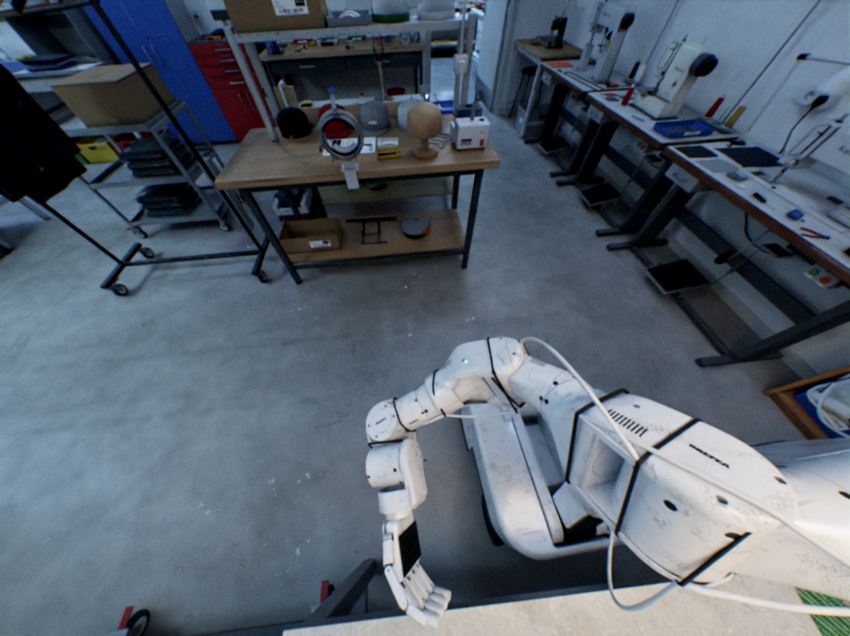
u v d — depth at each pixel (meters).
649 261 2.021
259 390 1.562
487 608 0.513
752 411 1.411
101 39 2.800
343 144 1.530
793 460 0.271
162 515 1.224
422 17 1.264
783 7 1.442
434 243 1.984
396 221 2.159
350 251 1.960
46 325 1.893
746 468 0.231
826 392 0.515
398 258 1.945
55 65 2.603
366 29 1.242
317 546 1.143
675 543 0.246
